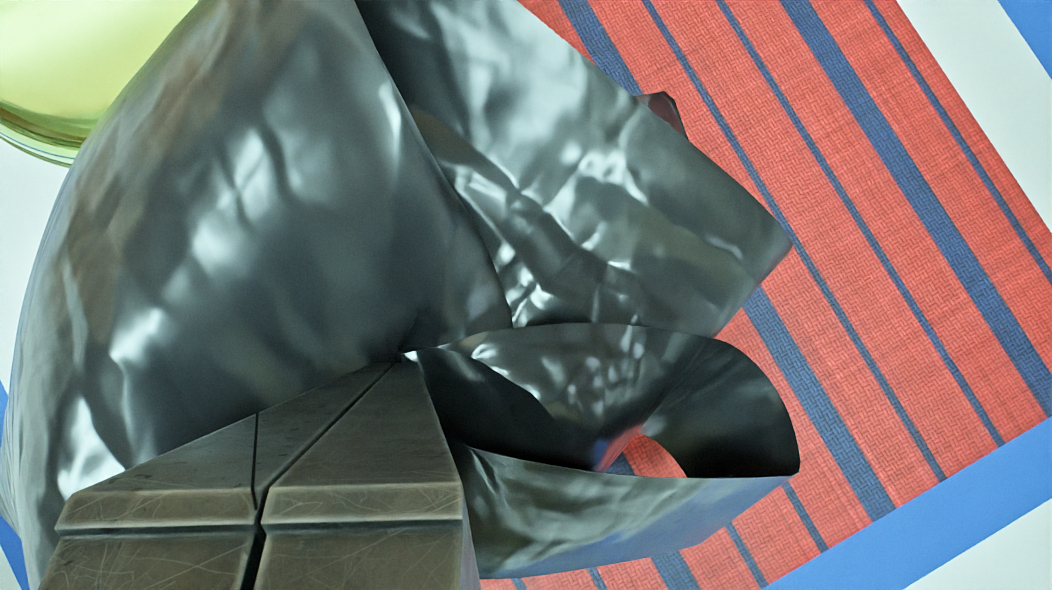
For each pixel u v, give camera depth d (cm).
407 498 10.2
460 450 19.4
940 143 32.9
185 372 17.0
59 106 25.2
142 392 16.8
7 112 25.4
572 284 20.5
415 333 19.2
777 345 31.8
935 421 31.4
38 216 33.0
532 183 20.4
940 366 31.7
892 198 32.6
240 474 10.9
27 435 17.6
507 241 20.3
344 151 16.4
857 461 31.2
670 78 33.4
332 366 18.9
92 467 16.8
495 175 20.3
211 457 11.8
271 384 18.1
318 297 17.6
